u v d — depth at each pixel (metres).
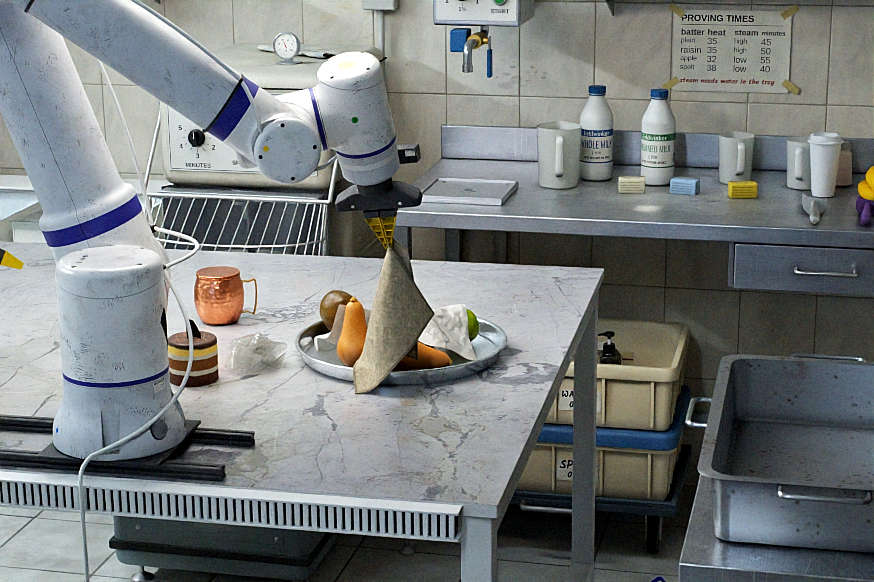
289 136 2.501
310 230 4.079
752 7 4.402
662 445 4.209
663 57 4.489
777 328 4.612
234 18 4.734
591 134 4.342
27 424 2.722
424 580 4.212
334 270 3.651
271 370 3.011
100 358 2.506
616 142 4.556
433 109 4.672
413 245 4.791
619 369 4.190
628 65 4.516
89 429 2.527
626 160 4.563
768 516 2.234
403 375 2.912
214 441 2.660
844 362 2.666
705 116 4.505
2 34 2.548
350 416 2.780
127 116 4.888
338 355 3.009
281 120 2.498
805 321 4.589
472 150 4.654
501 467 2.560
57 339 3.199
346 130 2.665
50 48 2.582
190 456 2.617
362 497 2.462
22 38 2.555
